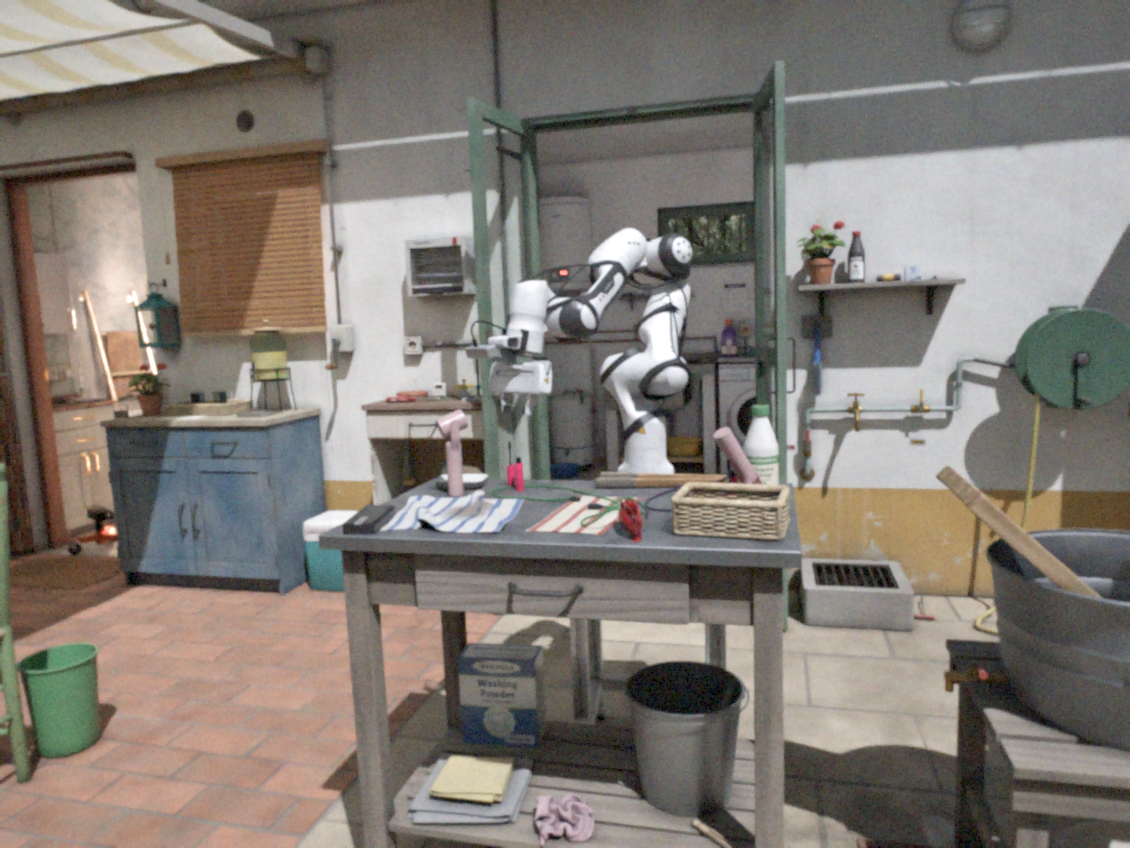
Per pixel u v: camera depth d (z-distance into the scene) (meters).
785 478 2.922
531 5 3.435
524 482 1.942
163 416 3.850
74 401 4.973
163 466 3.706
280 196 3.813
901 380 3.251
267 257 3.859
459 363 3.735
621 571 1.393
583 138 5.755
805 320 3.301
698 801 1.583
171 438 3.674
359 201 3.758
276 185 3.818
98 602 3.648
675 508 1.408
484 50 3.513
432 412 3.386
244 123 3.925
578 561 1.411
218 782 2.132
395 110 3.654
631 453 2.064
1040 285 3.077
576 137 5.716
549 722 1.994
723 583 1.368
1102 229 2.999
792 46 3.193
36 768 2.235
